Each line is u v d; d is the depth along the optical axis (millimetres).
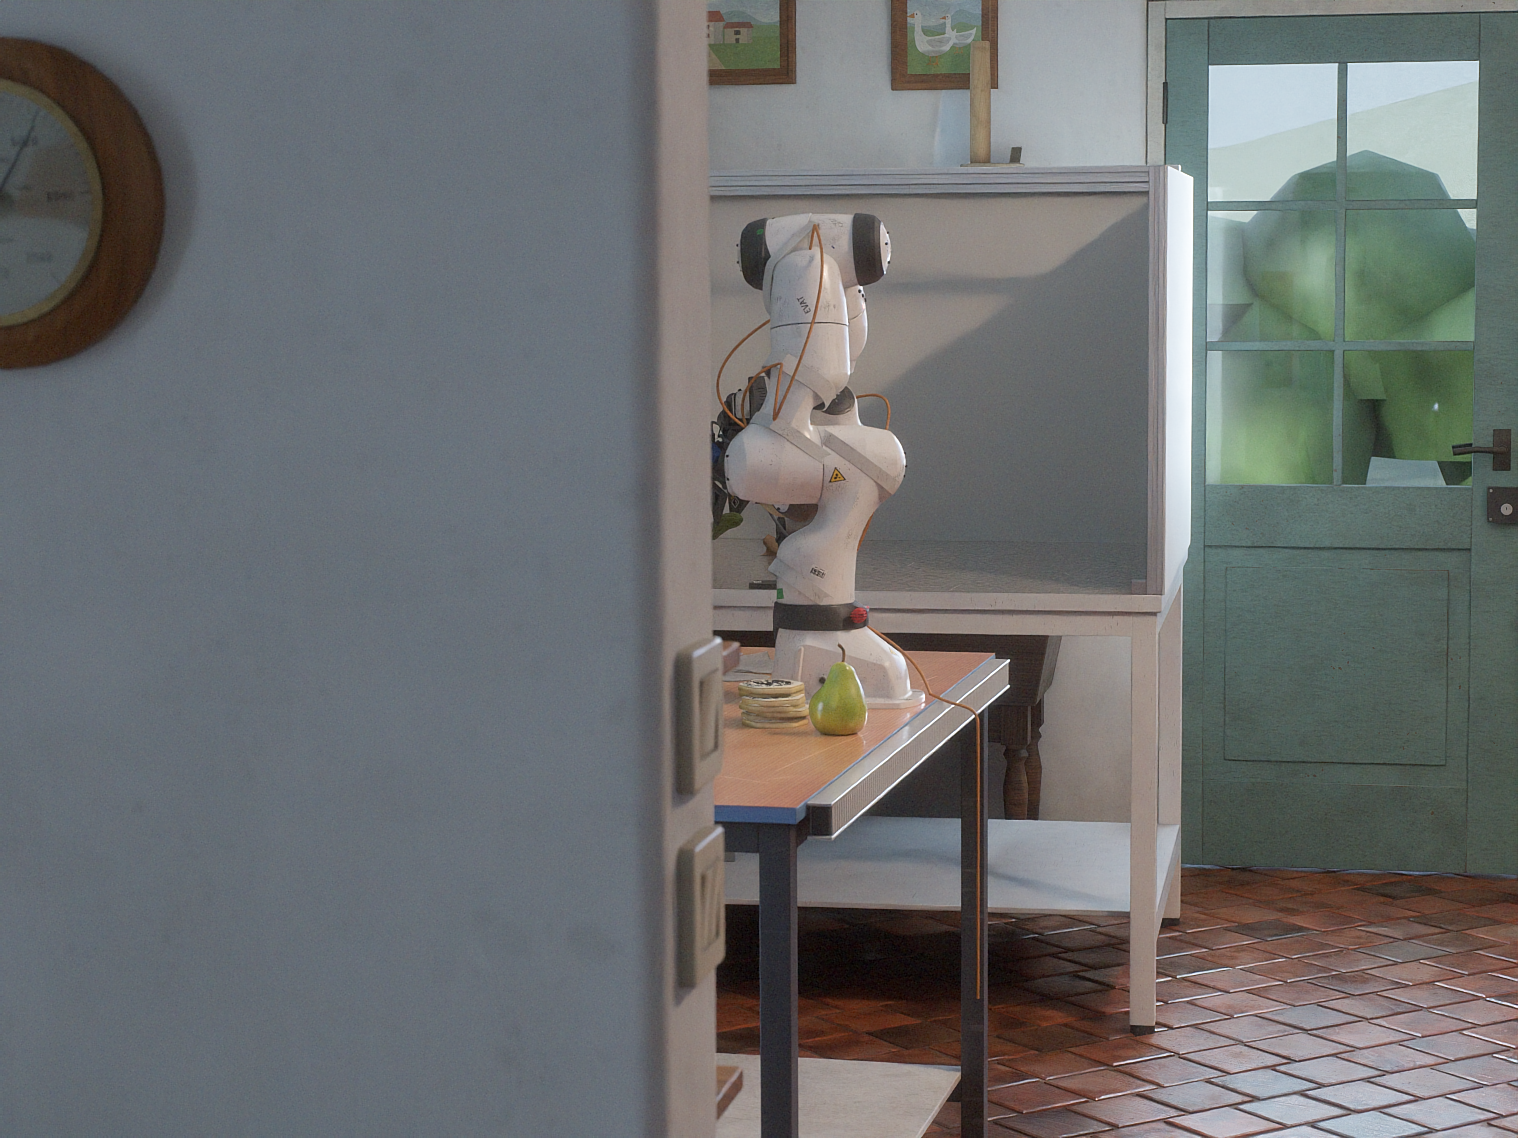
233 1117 1780
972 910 4955
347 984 1759
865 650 4385
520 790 1727
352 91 1706
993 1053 5993
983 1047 4974
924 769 7860
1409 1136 5431
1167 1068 5880
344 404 1725
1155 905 6108
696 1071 1807
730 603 6181
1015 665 7268
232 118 1721
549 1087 1741
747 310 7197
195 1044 1781
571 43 1680
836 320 4399
